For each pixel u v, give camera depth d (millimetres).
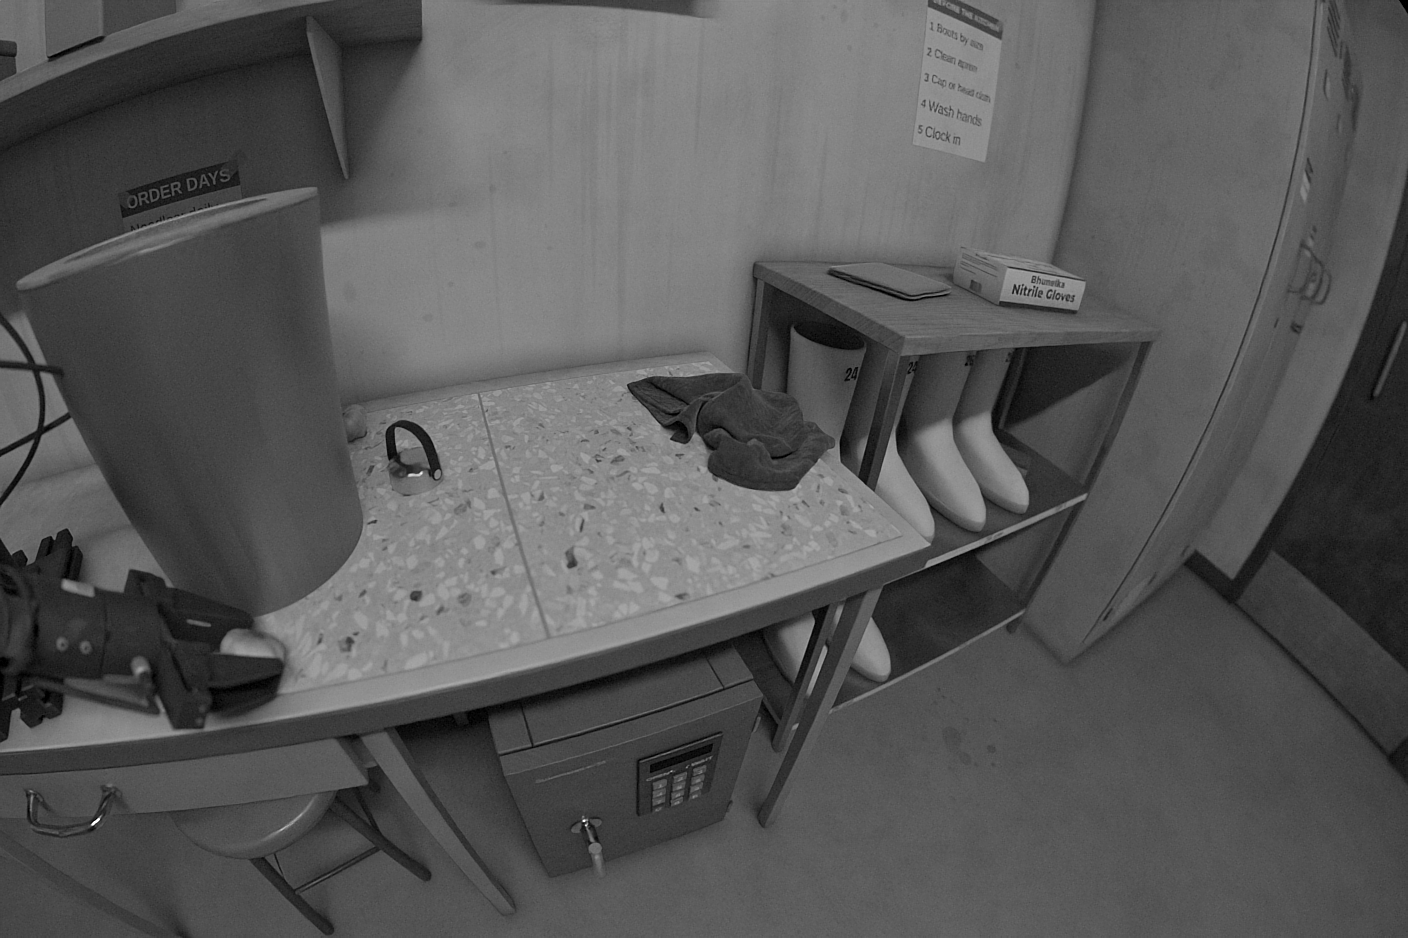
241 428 311
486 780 992
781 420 660
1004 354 946
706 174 720
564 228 692
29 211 352
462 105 553
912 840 901
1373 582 852
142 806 311
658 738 647
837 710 1169
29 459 252
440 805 522
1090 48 792
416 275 648
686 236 764
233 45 320
